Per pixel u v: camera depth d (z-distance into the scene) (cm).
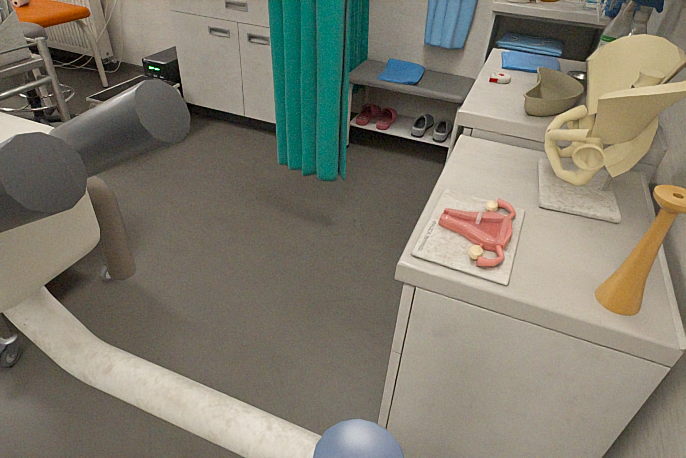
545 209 83.1
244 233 209.7
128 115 20.1
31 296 29.7
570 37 234.9
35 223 24.4
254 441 26.9
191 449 130.4
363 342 163.8
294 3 166.3
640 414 71.7
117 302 172.6
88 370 30.2
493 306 66.8
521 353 69.6
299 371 152.7
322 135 188.3
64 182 16.8
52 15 286.0
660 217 56.5
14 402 139.0
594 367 65.8
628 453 71.9
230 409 28.1
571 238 76.6
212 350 157.6
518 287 66.4
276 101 191.8
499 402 77.3
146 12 329.4
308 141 193.8
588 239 76.6
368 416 141.3
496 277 66.6
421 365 79.8
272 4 168.8
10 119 25.1
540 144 102.9
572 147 89.6
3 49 124.1
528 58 136.9
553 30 236.1
